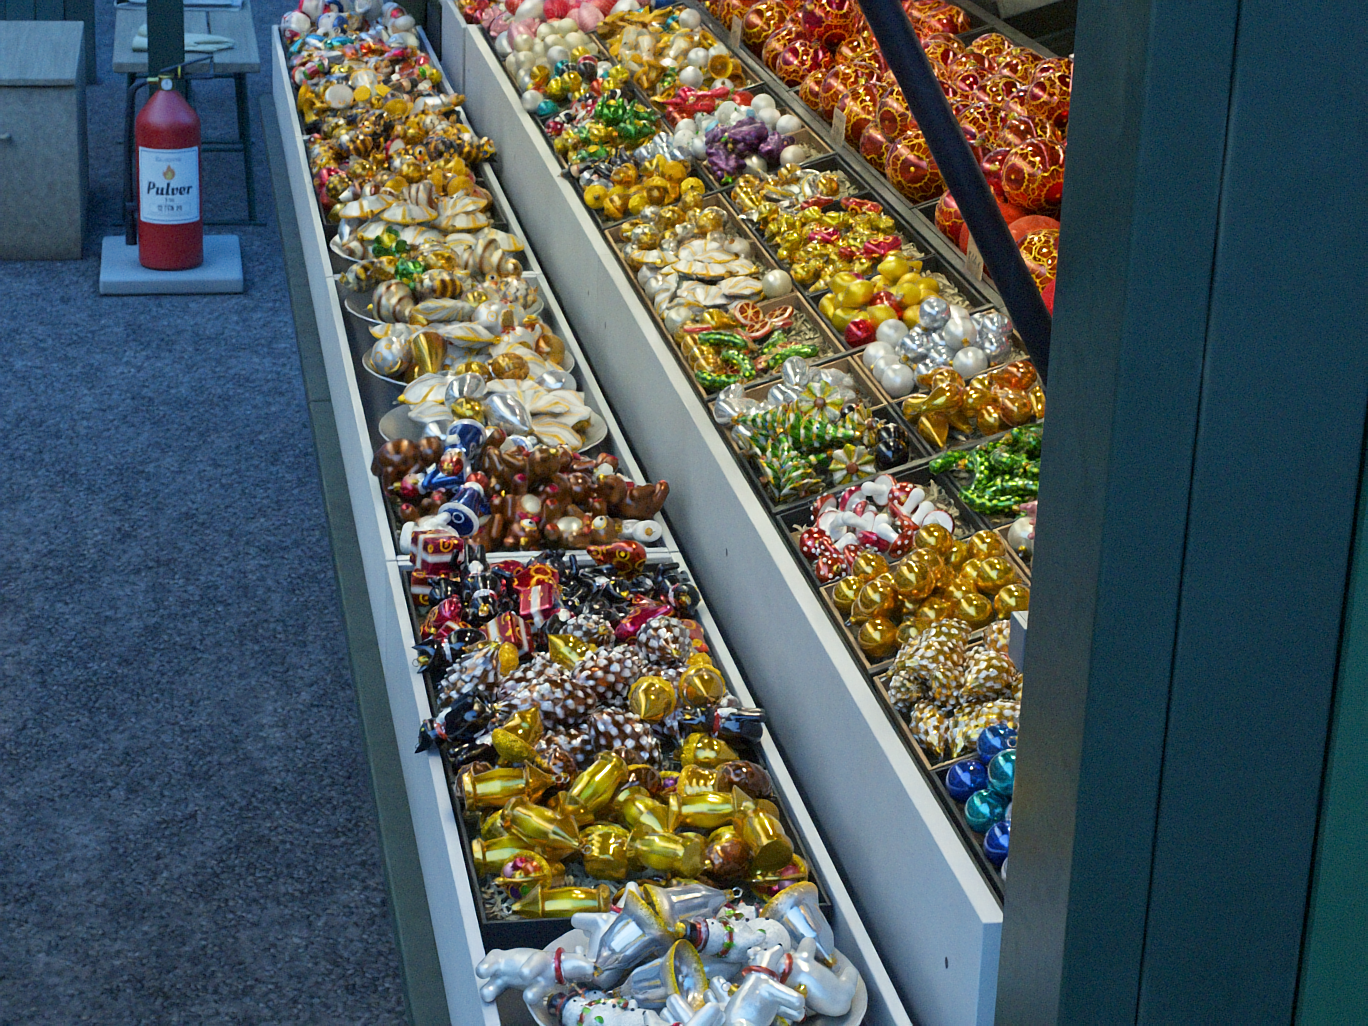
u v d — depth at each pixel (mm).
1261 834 1330
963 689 1712
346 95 3765
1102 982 1343
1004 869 1546
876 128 2890
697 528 2314
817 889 1677
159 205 6744
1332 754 1327
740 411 2286
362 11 4429
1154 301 1228
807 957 1604
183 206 6758
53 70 6966
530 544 2308
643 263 2703
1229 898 1339
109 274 6760
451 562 2205
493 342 2728
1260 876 1338
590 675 1949
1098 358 1262
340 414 2856
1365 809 1339
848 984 1603
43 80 6877
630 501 2354
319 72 4013
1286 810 1328
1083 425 1285
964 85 3004
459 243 3120
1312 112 1211
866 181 2820
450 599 2120
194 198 6776
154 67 6834
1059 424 1321
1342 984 1371
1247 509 1270
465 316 2790
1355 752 1327
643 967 1586
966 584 1880
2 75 6886
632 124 3162
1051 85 2777
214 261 6907
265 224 7451
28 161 6947
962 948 1548
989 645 1774
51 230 7015
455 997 1758
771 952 1567
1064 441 1314
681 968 1598
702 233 2773
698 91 3290
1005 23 3248
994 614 1859
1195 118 1203
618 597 2186
